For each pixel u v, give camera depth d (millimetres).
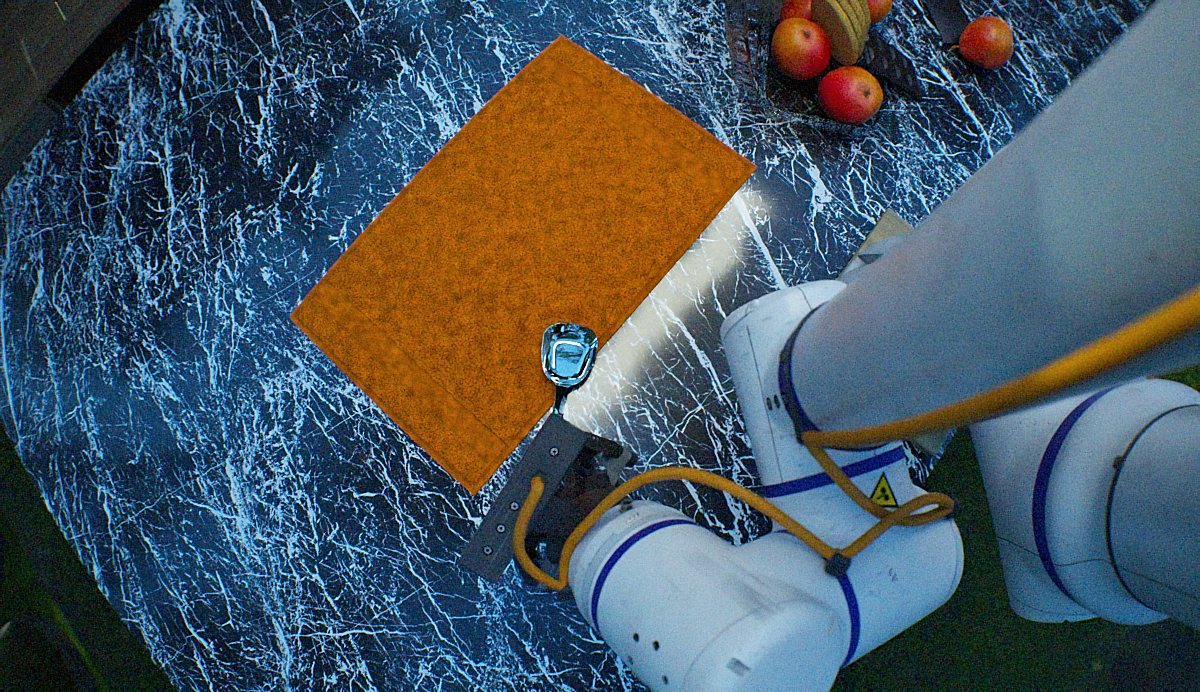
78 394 674
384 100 750
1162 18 91
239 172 734
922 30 768
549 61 752
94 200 736
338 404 668
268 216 719
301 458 655
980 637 1372
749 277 691
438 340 677
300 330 687
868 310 250
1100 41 775
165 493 647
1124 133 105
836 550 338
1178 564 197
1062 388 130
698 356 673
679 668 304
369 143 736
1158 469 233
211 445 659
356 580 626
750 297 686
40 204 741
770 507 353
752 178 717
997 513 435
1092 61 764
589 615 396
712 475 370
